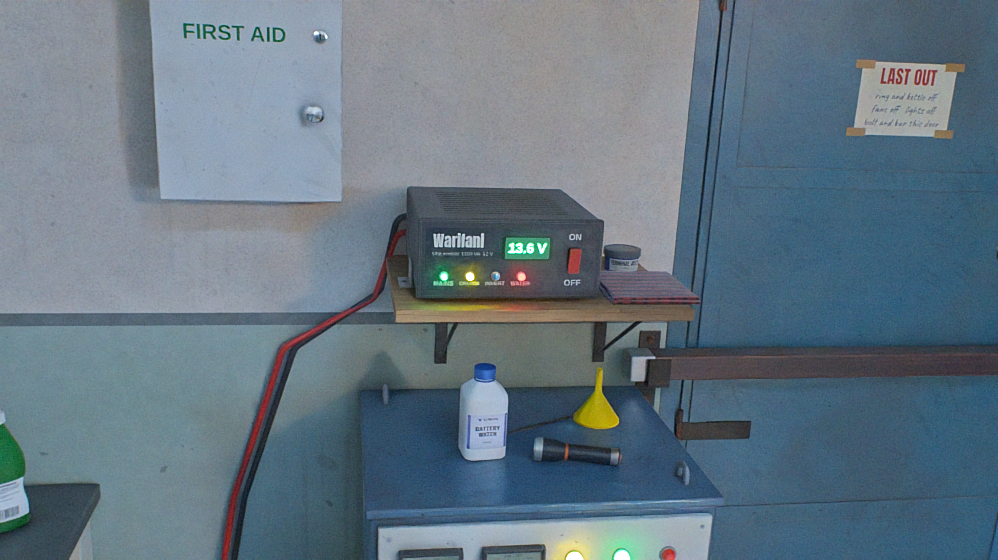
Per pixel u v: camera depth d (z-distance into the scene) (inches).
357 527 75.61
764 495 80.96
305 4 59.28
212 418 71.18
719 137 71.38
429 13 65.56
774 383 78.09
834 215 74.75
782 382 78.18
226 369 70.30
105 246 66.45
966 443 82.78
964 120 74.26
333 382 71.91
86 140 64.32
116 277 67.17
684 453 63.14
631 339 74.85
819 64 71.12
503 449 60.93
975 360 77.40
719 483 79.92
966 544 85.84
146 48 63.31
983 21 72.24
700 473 60.37
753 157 72.33
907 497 83.38
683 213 72.69
